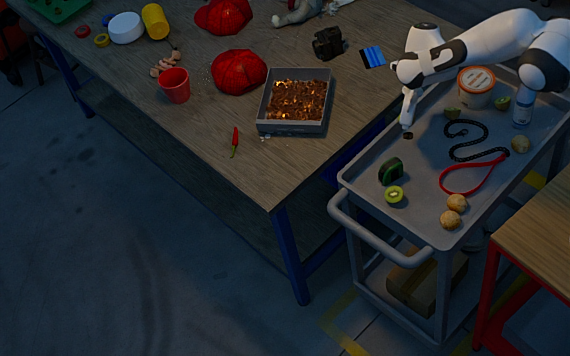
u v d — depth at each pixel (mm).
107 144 3409
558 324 2243
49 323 2826
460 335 2534
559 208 1885
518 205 2630
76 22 2742
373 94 2248
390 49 2367
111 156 3355
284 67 2295
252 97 2323
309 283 2763
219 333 2686
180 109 2340
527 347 2238
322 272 2785
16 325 2843
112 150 3379
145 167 3277
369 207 1963
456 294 2484
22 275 2996
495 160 2010
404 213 1968
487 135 2087
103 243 3038
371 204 1939
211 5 2508
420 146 2108
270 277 2807
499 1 3631
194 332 2705
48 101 3678
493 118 2133
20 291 2946
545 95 2119
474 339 2416
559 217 1868
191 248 2952
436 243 1828
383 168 1999
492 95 2192
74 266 2985
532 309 2290
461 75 2137
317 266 2604
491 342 2346
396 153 2105
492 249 1901
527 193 2868
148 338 2718
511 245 1838
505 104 2107
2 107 3710
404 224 1879
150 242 3003
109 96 3316
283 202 2059
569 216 1865
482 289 2111
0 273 3021
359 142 2894
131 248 2999
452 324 2416
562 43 1423
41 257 3042
